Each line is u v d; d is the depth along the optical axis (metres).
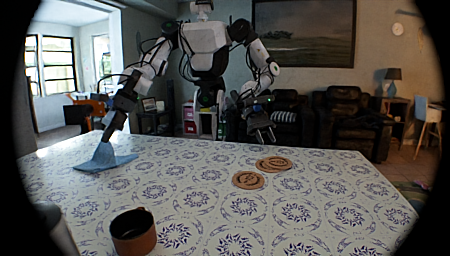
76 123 1.473
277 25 3.061
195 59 1.035
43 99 3.541
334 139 2.358
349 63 2.888
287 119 2.499
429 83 2.584
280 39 3.095
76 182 0.534
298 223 0.399
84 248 0.310
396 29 2.587
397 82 2.746
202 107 3.581
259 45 0.999
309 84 3.130
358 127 2.248
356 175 0.585
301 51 3.048
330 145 2.341
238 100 0.832
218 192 0.518
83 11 3.163
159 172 0.621
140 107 3.164
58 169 0.602
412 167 2.088
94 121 3.941
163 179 0.580
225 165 0.673
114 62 2.783
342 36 2.835
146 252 0.315
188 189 0.530
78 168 0.603
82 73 4.414
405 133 2.662
